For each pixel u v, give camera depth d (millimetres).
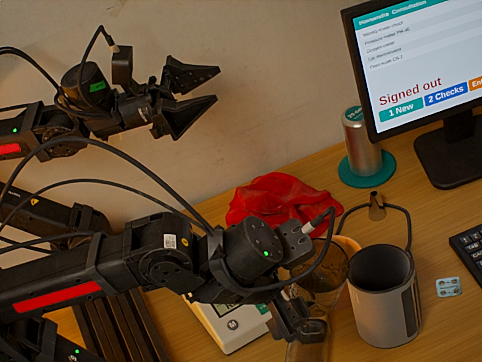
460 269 1584
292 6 1711
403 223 1694
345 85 1853
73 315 1708
